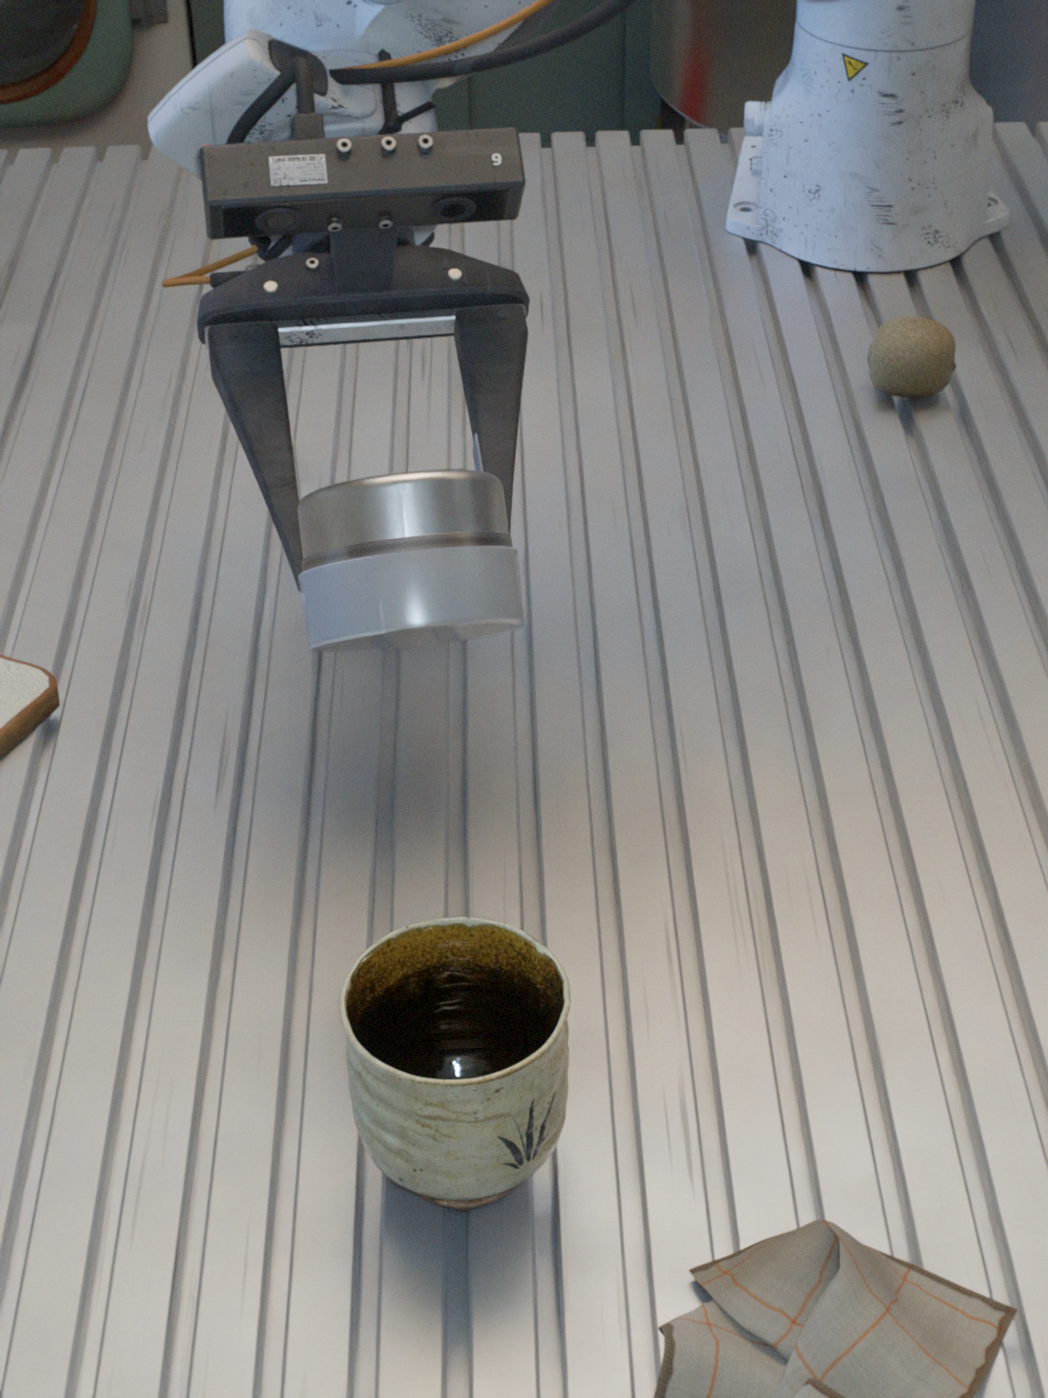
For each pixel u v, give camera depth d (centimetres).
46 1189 79.6
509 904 91.3
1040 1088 84.2
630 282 136.2
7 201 147.6
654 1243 77.2
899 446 120.0
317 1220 78.3
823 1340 70.8
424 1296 75.6
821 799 97.2
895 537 112.8
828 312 132.7
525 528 114.3
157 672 104.7
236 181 81.6
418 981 78.9
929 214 135.7
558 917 90.7
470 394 85.7
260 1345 74.2
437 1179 74.9
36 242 142.4
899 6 127.4
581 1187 79.3
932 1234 77.3
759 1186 79.2
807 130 134.5
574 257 139.1
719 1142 82.4
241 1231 78.0
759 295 137.0
